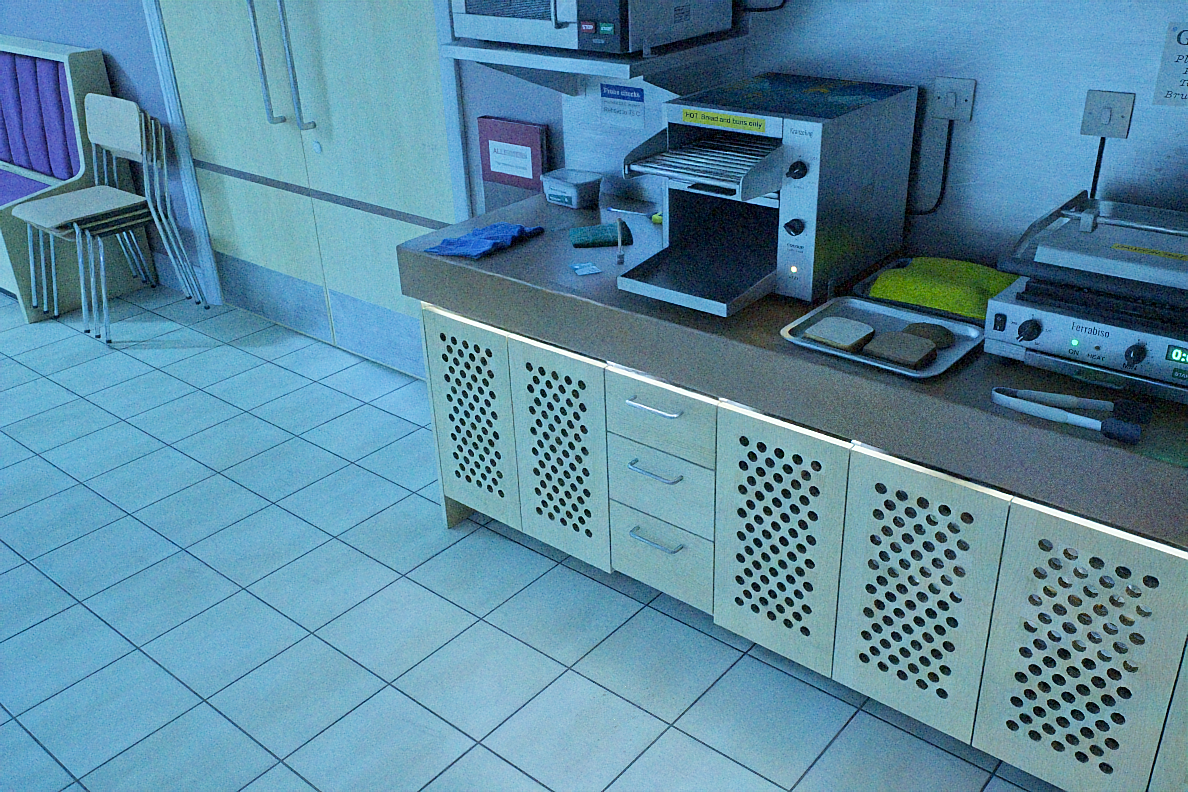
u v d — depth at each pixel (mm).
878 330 2077
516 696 2444
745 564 2330
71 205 4344
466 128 3280
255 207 4251
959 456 1832
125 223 4334
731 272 2256
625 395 2379
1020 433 1743
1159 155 2051
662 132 2229
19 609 2805
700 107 2166
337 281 4066
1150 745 1852
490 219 2818
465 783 2219
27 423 3759
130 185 4770
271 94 3894
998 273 2180
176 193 4612
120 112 4352
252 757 2307
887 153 2249
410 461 3424
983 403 1795
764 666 2504
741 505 2272
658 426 2347
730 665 2511
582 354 3133
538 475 2700
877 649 2340
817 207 2077
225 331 4448
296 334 4393
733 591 2386
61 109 4713
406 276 2670
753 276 2226
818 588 2216
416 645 2616
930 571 2138
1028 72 2150
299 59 3708
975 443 1803
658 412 2279
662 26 2311
